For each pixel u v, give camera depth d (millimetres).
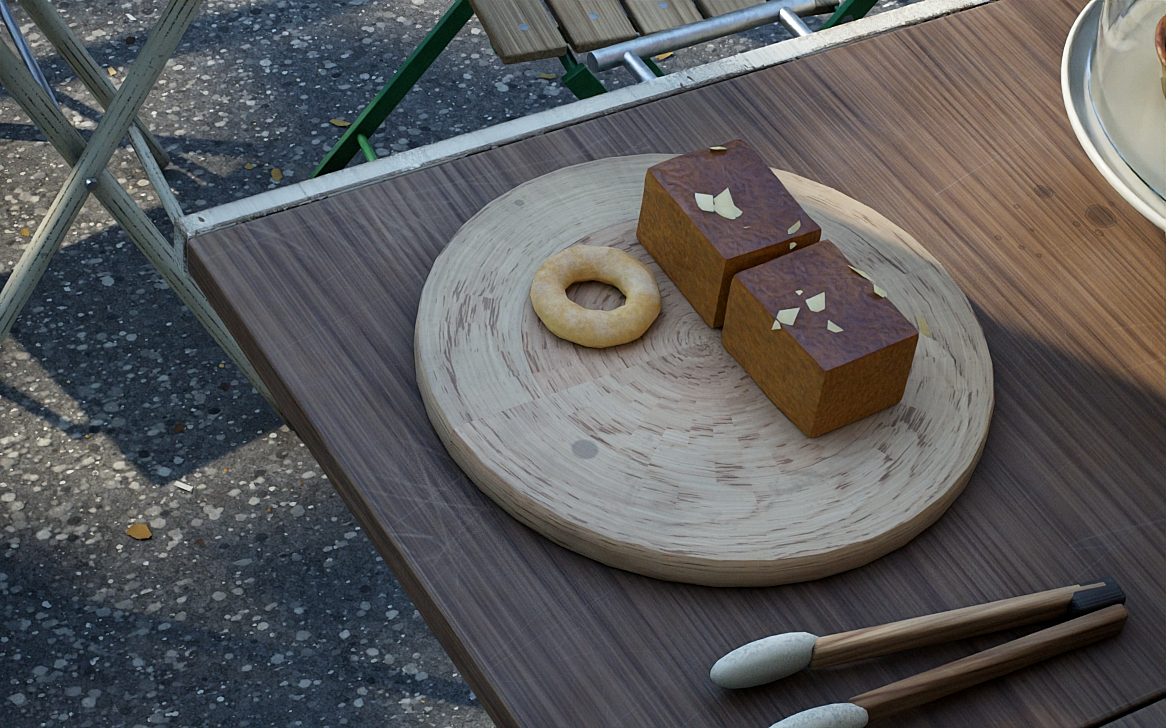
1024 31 1536
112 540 2418
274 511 2461
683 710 1177
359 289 1337
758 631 1212
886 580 1240
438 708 2327
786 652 1177
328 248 1355
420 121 2855
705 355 1301
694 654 1199
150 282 2648
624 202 1370
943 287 1351
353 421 1275
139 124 2698
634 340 1303
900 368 1271
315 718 2306
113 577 2389
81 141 2181
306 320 1318
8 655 2318
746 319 1278
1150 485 1299
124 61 2873
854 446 1269
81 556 2402
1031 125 1479
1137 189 1320
